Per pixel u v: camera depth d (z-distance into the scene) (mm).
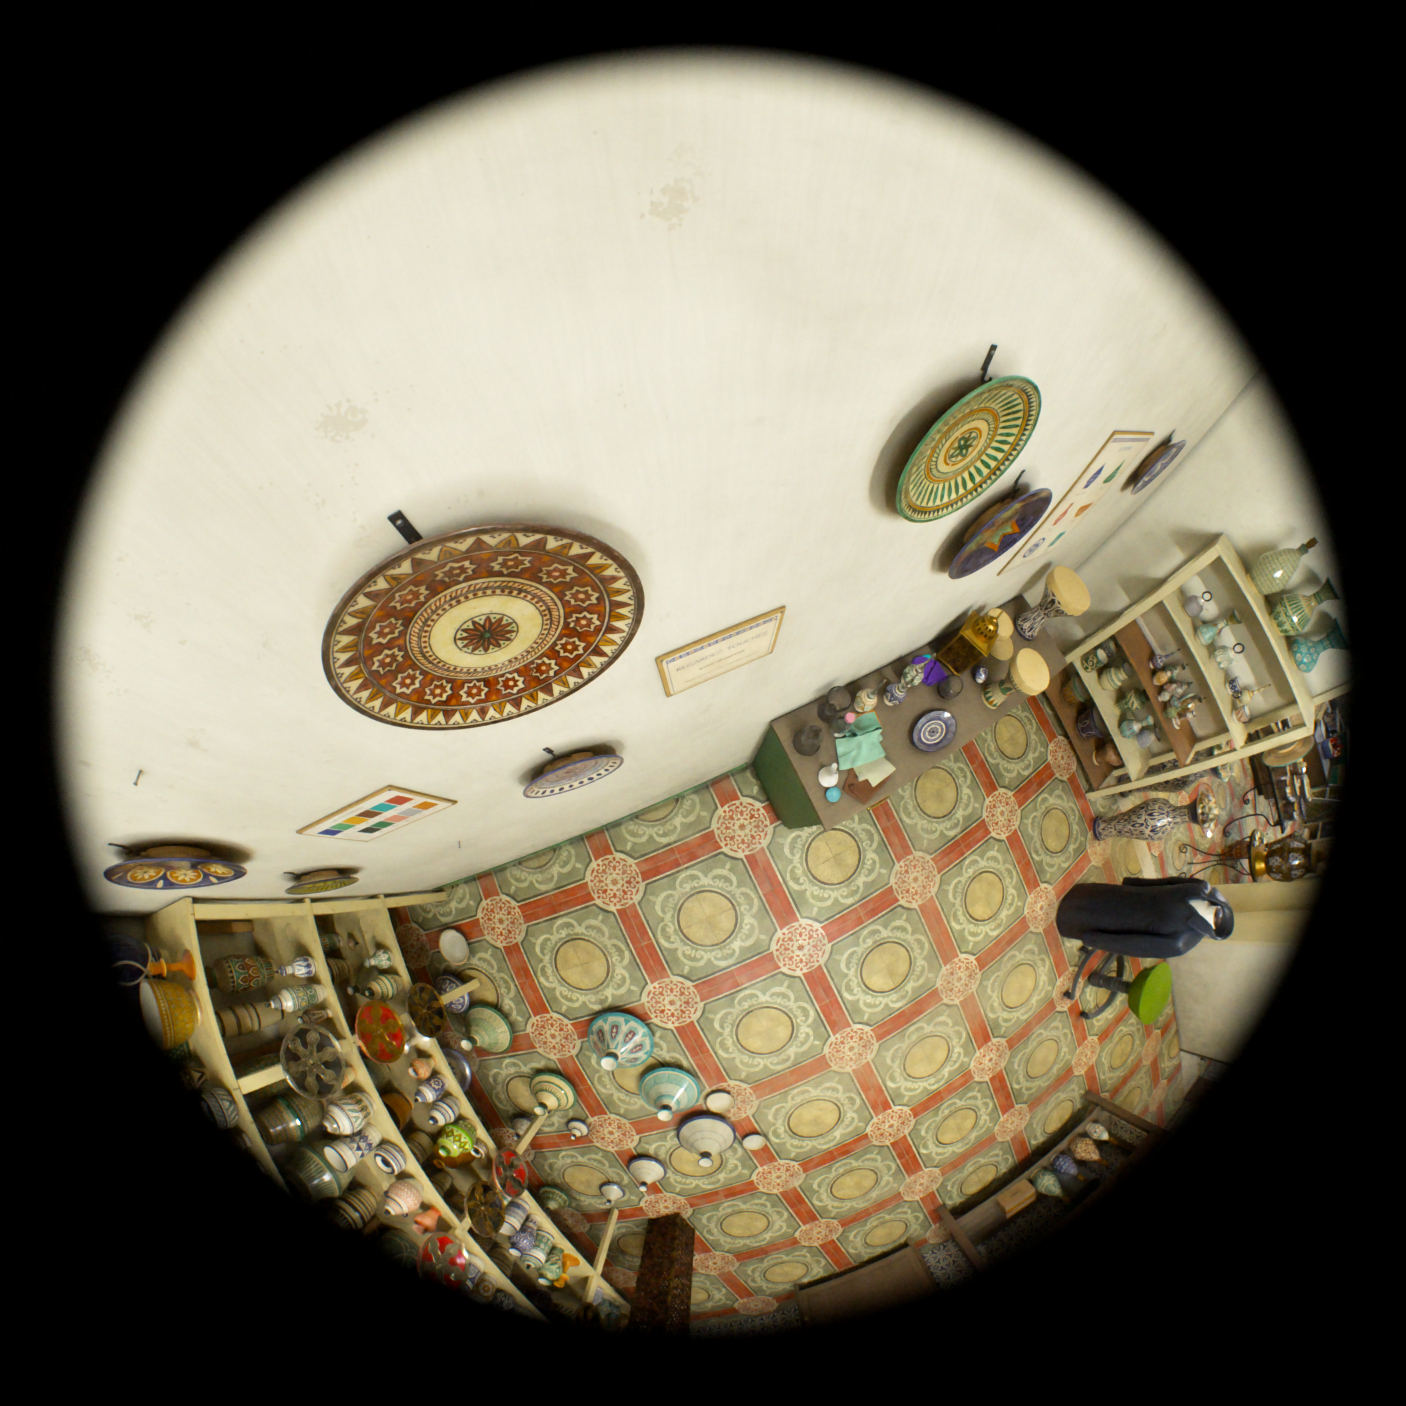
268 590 192
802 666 975
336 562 218
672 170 94
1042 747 2115
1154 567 1263
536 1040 1604
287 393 106
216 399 76
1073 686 1957
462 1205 674
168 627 137
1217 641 984
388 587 226
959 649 1283
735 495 369
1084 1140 763
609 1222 977
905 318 219
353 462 168
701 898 1922
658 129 69
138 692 138
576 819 1506
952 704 1364
